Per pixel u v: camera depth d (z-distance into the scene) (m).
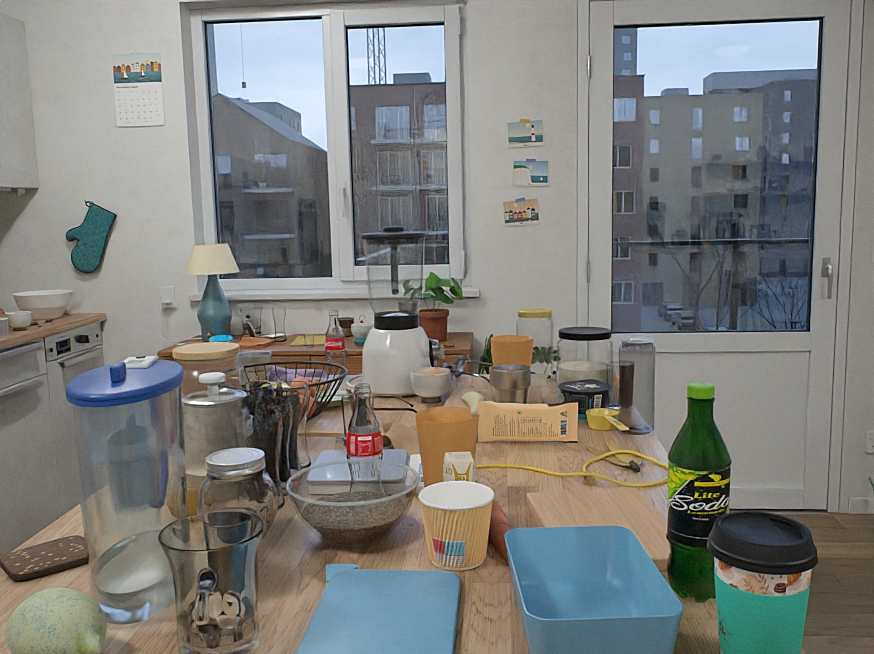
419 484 1.171
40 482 3.055
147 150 3.412
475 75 3.260
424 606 0.819
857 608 2.593
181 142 3.396
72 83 3.397
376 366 1.785
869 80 3.143
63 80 3.398
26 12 3.370
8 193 3.376
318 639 0.760
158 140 3.402
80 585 0.908
